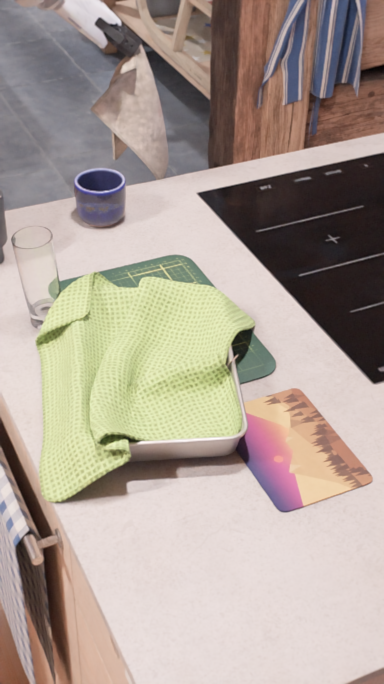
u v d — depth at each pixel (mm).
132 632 908
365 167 1641
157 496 1043
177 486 1055
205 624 916
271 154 3008
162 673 875
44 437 1105
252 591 947
